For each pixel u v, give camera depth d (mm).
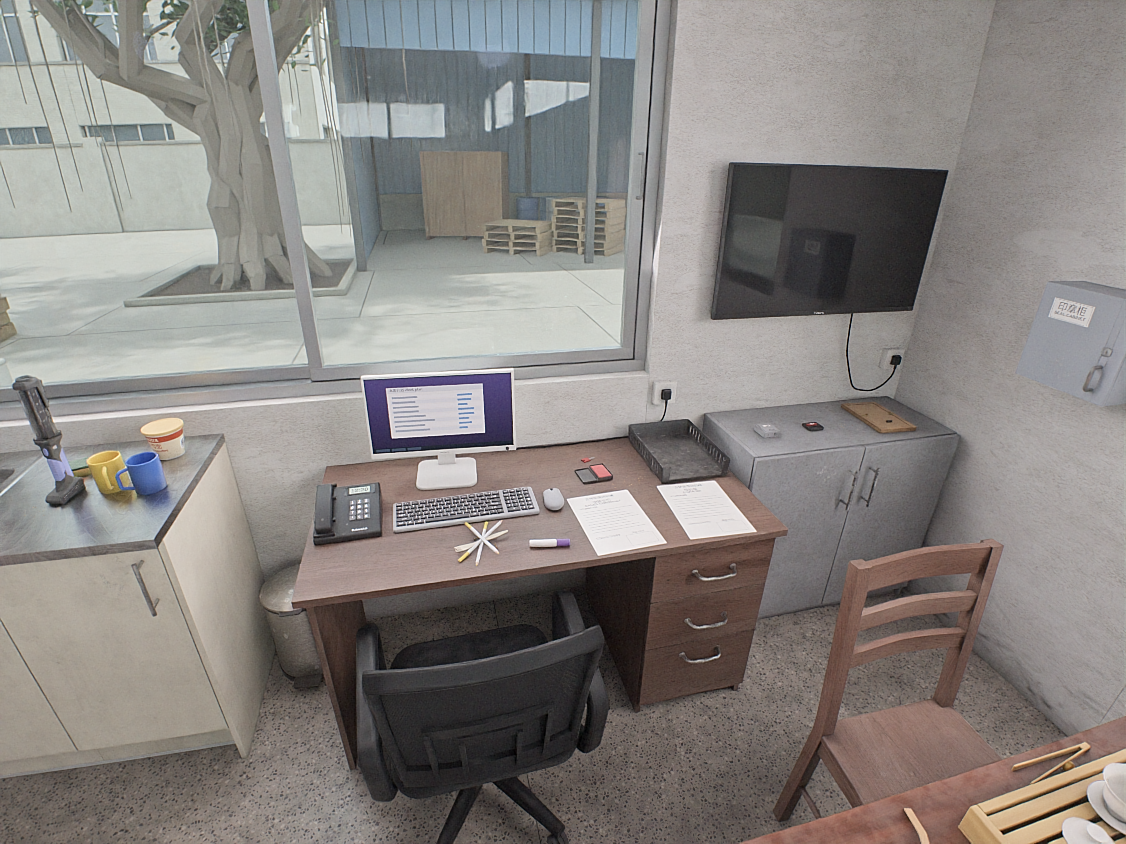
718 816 1627
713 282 2047
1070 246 1710
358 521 1637
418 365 1986
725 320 2126
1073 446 1761
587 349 2120
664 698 1918
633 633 1884
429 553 1560
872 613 1273
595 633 1090
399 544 1594
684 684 1910
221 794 1657
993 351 2005
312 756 1780
